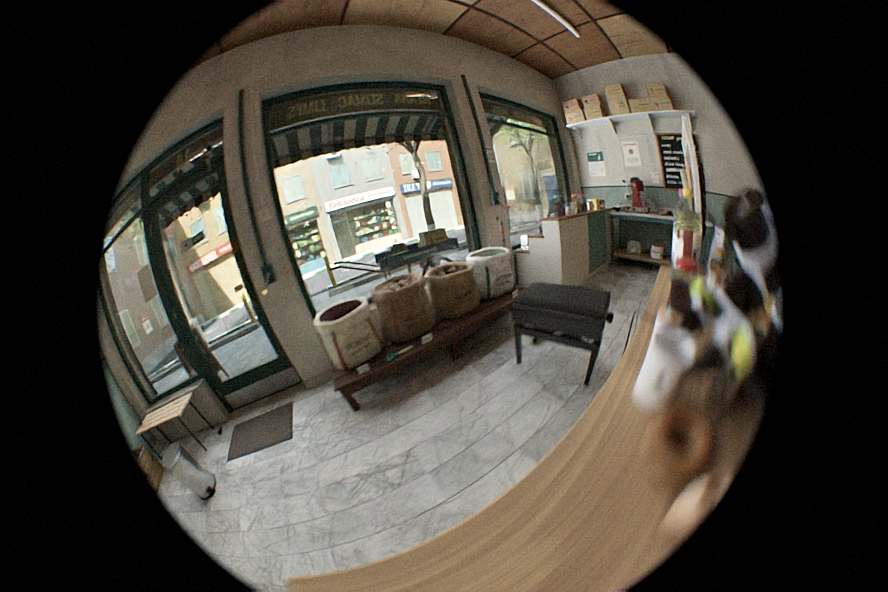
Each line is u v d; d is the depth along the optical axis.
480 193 1.974
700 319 0.141
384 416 1.223
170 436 0.706
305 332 1.478
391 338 1.480
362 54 0.982
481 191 1.974
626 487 0.107
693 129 0.769
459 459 0.874
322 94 1.169
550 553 0.082
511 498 0.150
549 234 1.874
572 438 0.191
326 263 4.334
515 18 0.813
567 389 1.085
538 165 8.020
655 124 1.265
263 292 1.121
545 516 0.120
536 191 7.108
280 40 0.516
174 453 0.372
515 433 0.937
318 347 1.556
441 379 1.458
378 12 0.667
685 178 0.726
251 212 1.040
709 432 0.072
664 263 1.832
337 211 10.577
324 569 0.320
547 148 7.184
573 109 2.083
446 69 1.384
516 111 2.329
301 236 10.164
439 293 1.591
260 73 0.625
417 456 0.928
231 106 0.634
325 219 10.358
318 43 0.731
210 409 1.071
